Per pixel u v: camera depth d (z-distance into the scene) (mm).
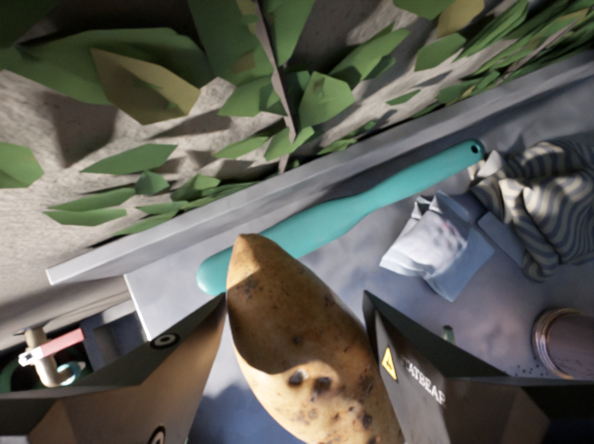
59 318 567
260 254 114
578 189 289
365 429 100
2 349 688
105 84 66
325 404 97
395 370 91
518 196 302
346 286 298
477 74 206
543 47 189
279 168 203
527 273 315
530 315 315
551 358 296
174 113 91
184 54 71
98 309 776
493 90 241
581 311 322
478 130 336
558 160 326
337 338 102
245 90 94
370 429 101
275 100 109
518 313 314
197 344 91
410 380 82
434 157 249
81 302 479
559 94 354
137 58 66
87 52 60
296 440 275
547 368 303
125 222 186
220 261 233
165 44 65
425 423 76
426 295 305
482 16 127
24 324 438
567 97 355
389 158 292
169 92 80
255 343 98
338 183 307
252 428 272
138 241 197
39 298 300
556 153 328
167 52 68
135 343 979
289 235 240
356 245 304
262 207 248
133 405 62
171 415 78
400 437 112
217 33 66
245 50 78
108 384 64
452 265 276
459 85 196
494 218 319
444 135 303
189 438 266
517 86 244
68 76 65
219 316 110
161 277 280
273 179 212
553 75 249
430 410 73
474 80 196
